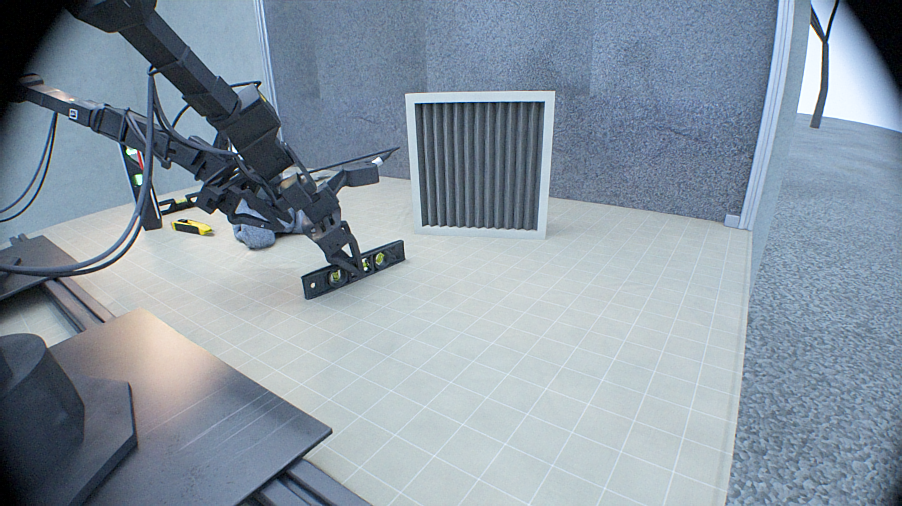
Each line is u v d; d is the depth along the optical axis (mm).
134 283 703
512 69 1054
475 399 423
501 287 650
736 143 844
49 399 270
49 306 631
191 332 551
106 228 1031
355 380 455
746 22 743
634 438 370
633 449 359
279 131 1649
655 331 527
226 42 1683
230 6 1585
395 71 1251
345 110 1425
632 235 850
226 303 625
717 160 879
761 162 813
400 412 409
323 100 1464
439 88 1193
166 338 450
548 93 716
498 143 776
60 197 2129
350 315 583
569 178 1087
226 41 1680
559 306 591
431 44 1150
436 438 378
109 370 396
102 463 278
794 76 770
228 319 581
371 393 435
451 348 505
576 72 972
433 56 1162
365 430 388
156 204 973
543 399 420
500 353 493
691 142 895
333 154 1542
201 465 293
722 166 878
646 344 502
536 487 329
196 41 1797
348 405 419
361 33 1262
